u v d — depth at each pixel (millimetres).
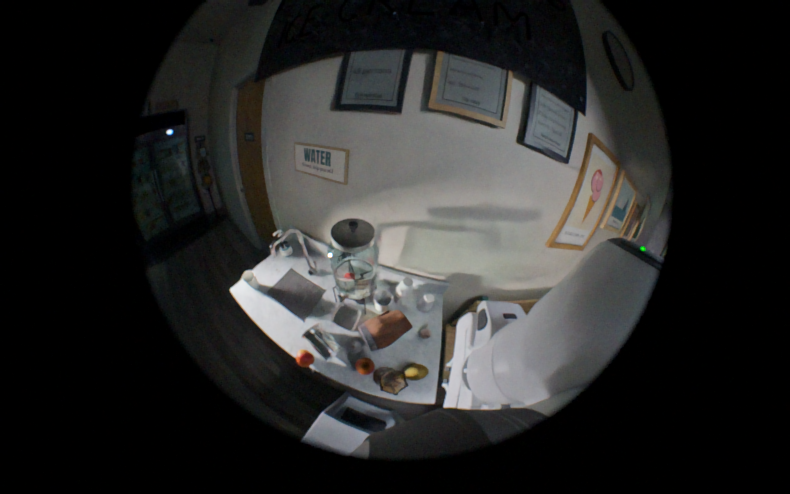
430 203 498
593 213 307
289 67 425
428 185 479
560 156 303
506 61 257
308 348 248
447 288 634
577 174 314
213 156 1082
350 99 415
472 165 425
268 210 929
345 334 355
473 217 480
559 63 185
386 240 598
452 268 578
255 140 719
